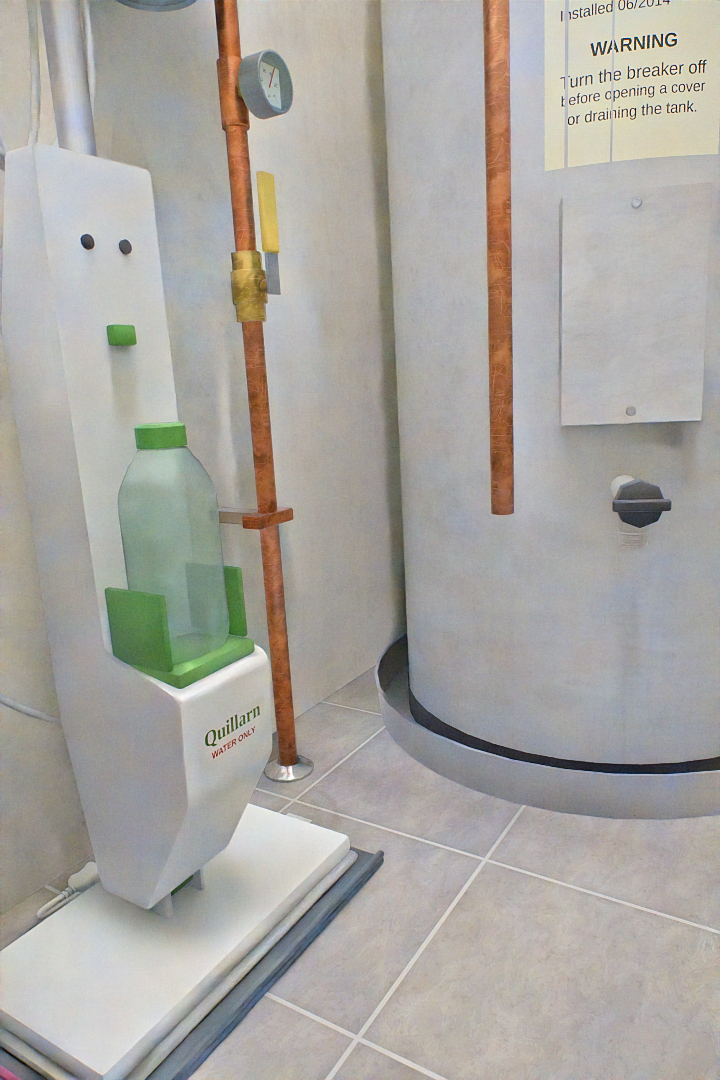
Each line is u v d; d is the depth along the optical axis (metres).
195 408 0.844
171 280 0.800
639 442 0.732
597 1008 0.553
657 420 0.697
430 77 0.761
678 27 0.651
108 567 0.540
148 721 0.531
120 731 0.551
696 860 0.708
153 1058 0.513
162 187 0.781
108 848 0.592
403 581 1.283
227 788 0.569
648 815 0.774
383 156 1.132
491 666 0.848
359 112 1.070
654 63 0.658
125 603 0.526
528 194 0.713
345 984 0.587
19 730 0.688
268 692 0.592
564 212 0.670
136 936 0.598
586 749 0.815
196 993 0.548
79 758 0.586
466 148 0.742
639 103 0.667
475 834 0.766
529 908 0.658
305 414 1.016
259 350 0.794
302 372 1.004
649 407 0.696
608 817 0.781
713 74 0.660
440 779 0.872
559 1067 0.508
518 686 0.832
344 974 0.597
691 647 0.779
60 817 0.732
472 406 0.797
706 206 0.651
